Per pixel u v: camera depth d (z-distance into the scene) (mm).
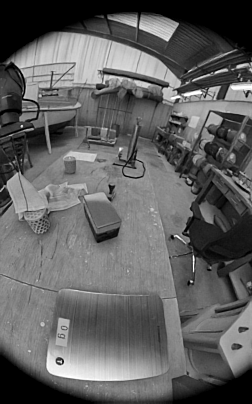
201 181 2997
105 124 6134
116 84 3727
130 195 603
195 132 3361
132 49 3318
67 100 3170
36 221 299
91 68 3901
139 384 120
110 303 238
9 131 205
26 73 3194
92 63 3713
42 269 268
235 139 1452
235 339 231
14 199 280
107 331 190
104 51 3306
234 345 209
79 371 112
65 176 598
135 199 589
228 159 1790
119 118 5936
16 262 251
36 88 1583
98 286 284
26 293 209
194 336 377
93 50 3194
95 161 800
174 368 154
